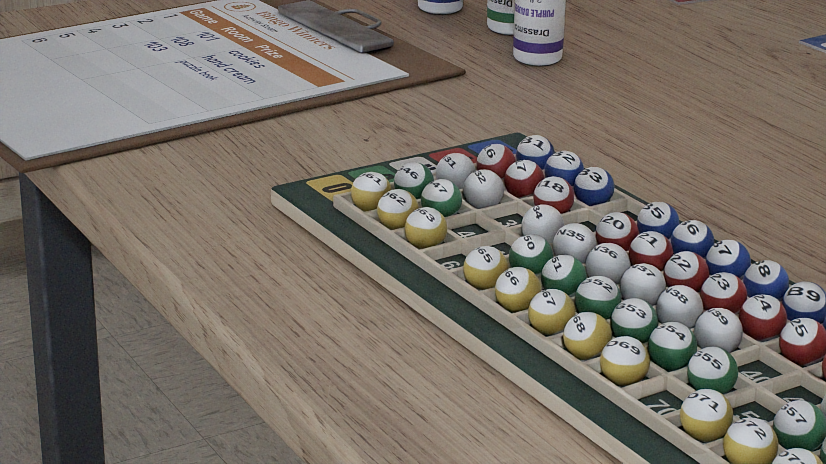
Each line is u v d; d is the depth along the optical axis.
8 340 2.373
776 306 0.799
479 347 0.810
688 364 0.760
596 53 1.221
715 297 0.818
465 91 1.145
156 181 0.999
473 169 0.954
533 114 1.109
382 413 0.767
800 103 1.136
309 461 0.768
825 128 1.096
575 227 0.870
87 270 1.294
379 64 1.173
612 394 0.754
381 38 1.204
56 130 1.052
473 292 0.835
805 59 1.217
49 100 1.099
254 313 0.852
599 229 0.885
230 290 0.874
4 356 2.332
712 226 0.956
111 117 1.074
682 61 1.209
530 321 0.807
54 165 1.015
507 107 1.119
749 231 0.951
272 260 0.907
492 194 0.929
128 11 1.289
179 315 0.877
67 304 1.296
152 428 2.171
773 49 1.236
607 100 1.135
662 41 1.248
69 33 1.221
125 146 1.039
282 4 1.298
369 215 0.918
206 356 0.855
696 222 0.878
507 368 0.793
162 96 1.109
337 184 0.969
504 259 0.845
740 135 1.082
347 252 0.903
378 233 0.904
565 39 1.248
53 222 1.265
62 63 1.163
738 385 0.766
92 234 0.974
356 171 0.987
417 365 0.807
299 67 1.165
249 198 0.979
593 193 0.934
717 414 0.716
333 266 0.901
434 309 0.838
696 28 1.277
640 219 0.899
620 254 0.848
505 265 0.844
